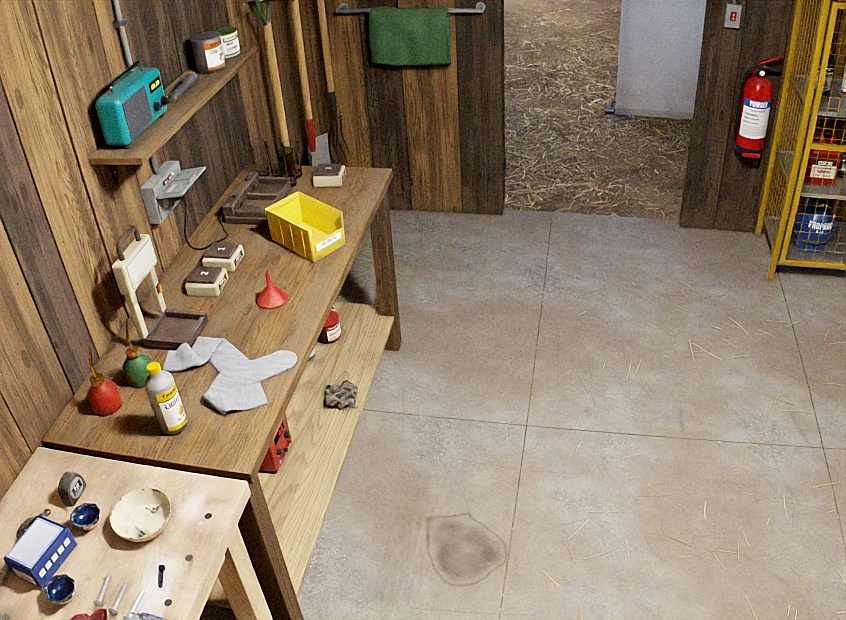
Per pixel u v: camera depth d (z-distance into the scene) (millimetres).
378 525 2784
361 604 2524
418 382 3376
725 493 2794
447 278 3973
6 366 1818
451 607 2500
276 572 2142
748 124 3650
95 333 2204
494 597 2521
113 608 1534
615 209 4437
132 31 2242
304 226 2742
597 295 3797
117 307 2313
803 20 3431
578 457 2988
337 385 3092
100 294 2217
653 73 5208
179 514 1763
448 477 2948
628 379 3317
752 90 3548
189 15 2570
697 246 4094
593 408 3193
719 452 2955
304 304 2387
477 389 3322
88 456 1917
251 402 2042
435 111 4119
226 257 2529
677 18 4936
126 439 1962
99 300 2213
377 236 3183
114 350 2255
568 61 6372
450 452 3048
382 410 3252
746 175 3984
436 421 3186
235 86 3001
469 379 3374
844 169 3607
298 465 2767
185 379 2139
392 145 4290
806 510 2695
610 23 7179
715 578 2509
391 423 3190
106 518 1756
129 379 2101
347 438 2862
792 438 2980
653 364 3382
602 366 3392
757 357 3374
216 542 1697
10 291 1817
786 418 3068
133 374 2084
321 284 2465
